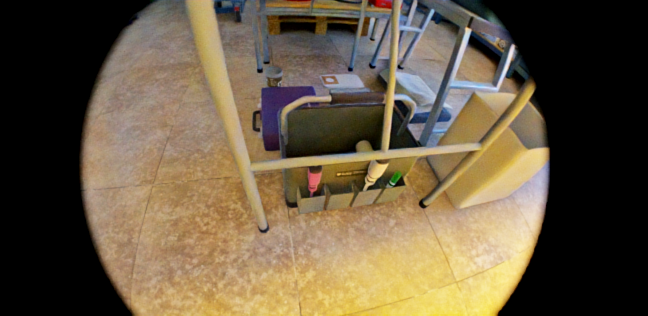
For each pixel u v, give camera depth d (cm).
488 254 58.4
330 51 134.8
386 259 56.4
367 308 48.5
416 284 52.6
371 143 78.3
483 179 55.7
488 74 144.9
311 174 44.4
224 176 68.8
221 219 59.7
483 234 62.7
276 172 71.7
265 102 80.9
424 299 50.3
